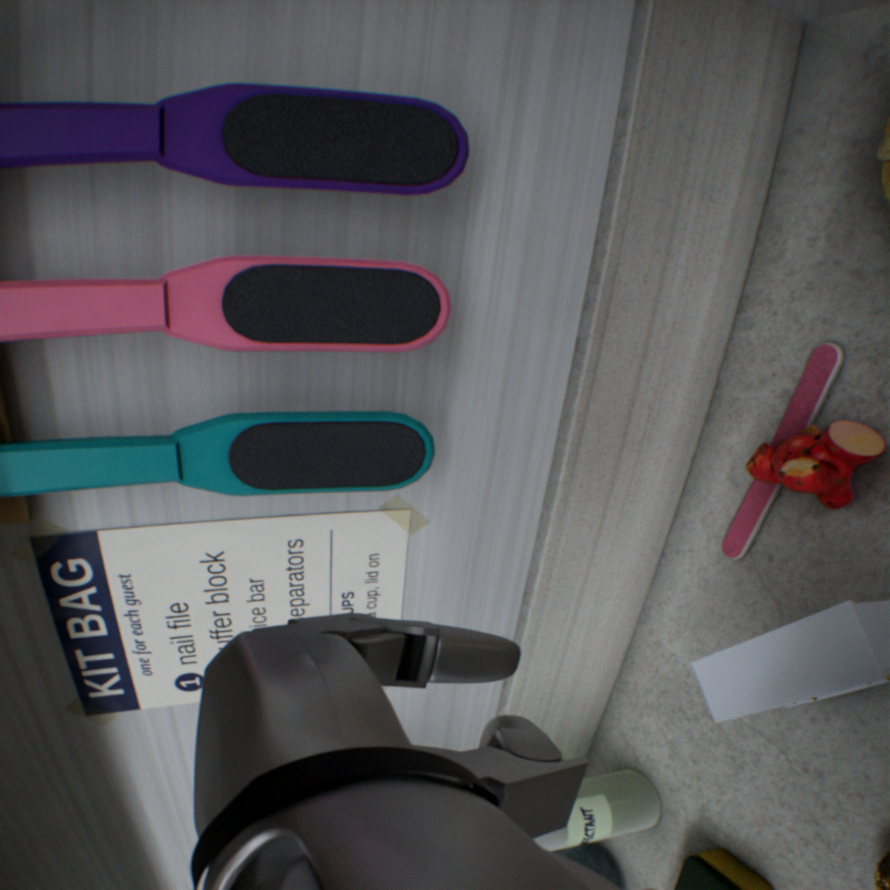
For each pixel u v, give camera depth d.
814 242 0.321
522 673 0.569
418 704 0.581
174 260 0.295
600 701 0.630
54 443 0.309
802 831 0.443
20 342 0.300
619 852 0.665
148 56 0.219
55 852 0.572
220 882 0.114
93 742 0.500
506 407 0.413
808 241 0.324
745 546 0.437
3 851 0.551
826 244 0.315
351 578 0.468
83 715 0.480
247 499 0.405
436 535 0.467
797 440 0.344
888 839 0.378
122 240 0.280
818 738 0.419
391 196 0.301
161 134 0.220
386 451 0.358
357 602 0.484
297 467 0.352
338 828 0.106
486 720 0.624
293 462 0.349
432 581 0.494
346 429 0.344
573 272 0.358
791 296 0.349
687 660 0.523
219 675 0.169
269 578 0.448
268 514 0.417
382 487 0.375
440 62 0.253
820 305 0.334
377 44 0.240
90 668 0.452
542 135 0.294
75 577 0.402
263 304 0.287
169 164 0.232
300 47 0.233
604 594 0.534
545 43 0.255
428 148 0.250
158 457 0.326
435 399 0.395
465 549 0.483
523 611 0.532
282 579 0.452
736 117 0.292
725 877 0.488
